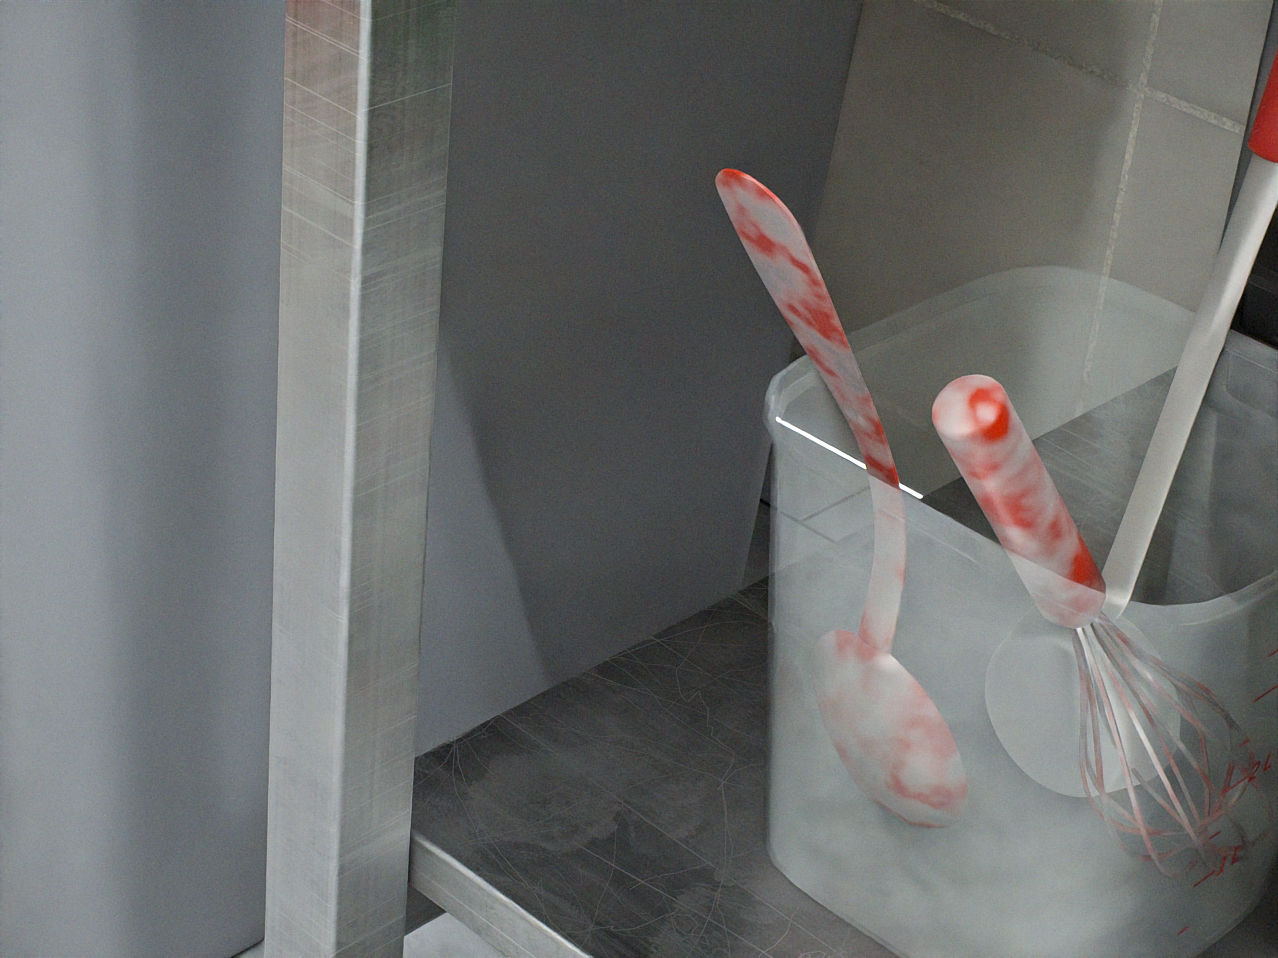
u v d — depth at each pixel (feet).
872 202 5.315
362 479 2.982
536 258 3.899
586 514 4.285
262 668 3.882
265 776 4.003
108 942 3.925
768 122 4.152
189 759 3.859
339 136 2.785
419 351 2.961
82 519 3.494
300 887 3.302
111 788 3.769
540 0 3.651
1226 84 4.673
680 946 3.202
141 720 3.745
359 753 3.181
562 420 4.125
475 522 4.086
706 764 3.500
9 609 3.579
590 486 4.258
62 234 3.255
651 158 3.984
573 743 3.514
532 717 3.553
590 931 3.211
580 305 4.025
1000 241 5.125
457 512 4.042
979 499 2.756
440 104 2.824
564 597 4.348
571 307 4.011
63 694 3.645
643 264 4.090
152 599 3.647
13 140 3.178
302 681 3.155
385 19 2.716
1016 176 5.050
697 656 3.700
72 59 3.132
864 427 2.960
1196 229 4.810
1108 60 4.825
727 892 3.291
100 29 3.133
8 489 3.468
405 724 3.221
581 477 4.229
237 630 3.803
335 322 2.891
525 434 4.074
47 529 3.492
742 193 2.648
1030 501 2.747
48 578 3.536
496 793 3.414
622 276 4.066
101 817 3.787
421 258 2.901
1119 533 3.379
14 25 3.096
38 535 3.497
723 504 4.561
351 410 2.926
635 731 3.546
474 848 3.320
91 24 3.123
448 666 4.207
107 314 3.347
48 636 3.589
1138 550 3.363
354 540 3.015
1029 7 4.907
